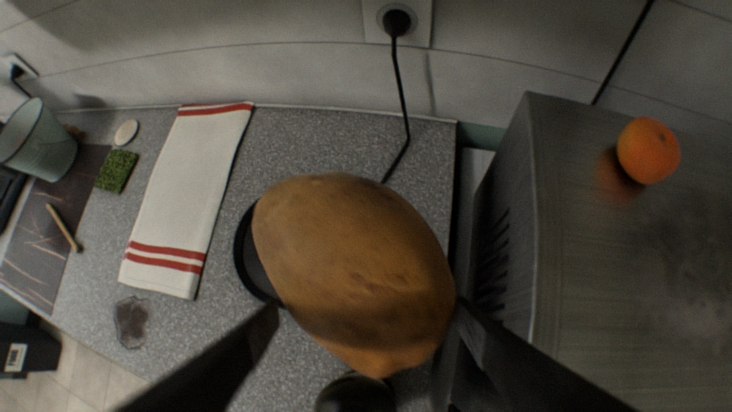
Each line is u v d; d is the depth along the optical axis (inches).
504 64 15.14
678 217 8.51
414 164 19.66
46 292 18.80
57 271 19.41
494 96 17.59
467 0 12.22
